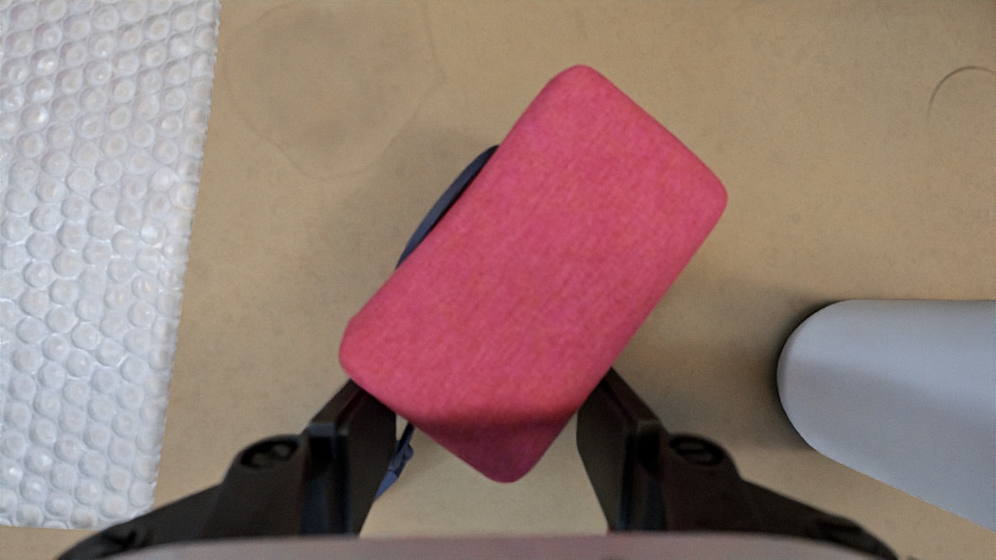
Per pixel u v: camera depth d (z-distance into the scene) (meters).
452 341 0.083
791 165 0.169
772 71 0.168
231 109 0.143
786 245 0.168
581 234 0.085
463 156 0.153
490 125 0.154
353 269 0.147
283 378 0.144
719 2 0.166
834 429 0.135
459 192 0.093
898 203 0.175
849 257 0.172
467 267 0.085
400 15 0.150
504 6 0.155
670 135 0.090
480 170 0.097
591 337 0.084
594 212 0.085
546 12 0.157
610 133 0.087
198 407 0.140
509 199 0.088
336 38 0.147
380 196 0.149
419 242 0.094
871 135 0.174
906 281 0.175
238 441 0.142
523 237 0.086
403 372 0.082
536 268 0.084
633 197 0.086
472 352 0.083
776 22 0.169
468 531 0.151
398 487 0.148
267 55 0.145
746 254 0.166
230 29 0.143
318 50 0.147
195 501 0.061
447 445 0.084
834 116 0.172
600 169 0.086
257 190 0.144
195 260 0.141
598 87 0.088
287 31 0.145
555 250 0.085
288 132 0.145
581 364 0.084
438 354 0.083
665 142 0.089
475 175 0.096
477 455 0.083
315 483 0.066
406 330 0.084
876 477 0.133
